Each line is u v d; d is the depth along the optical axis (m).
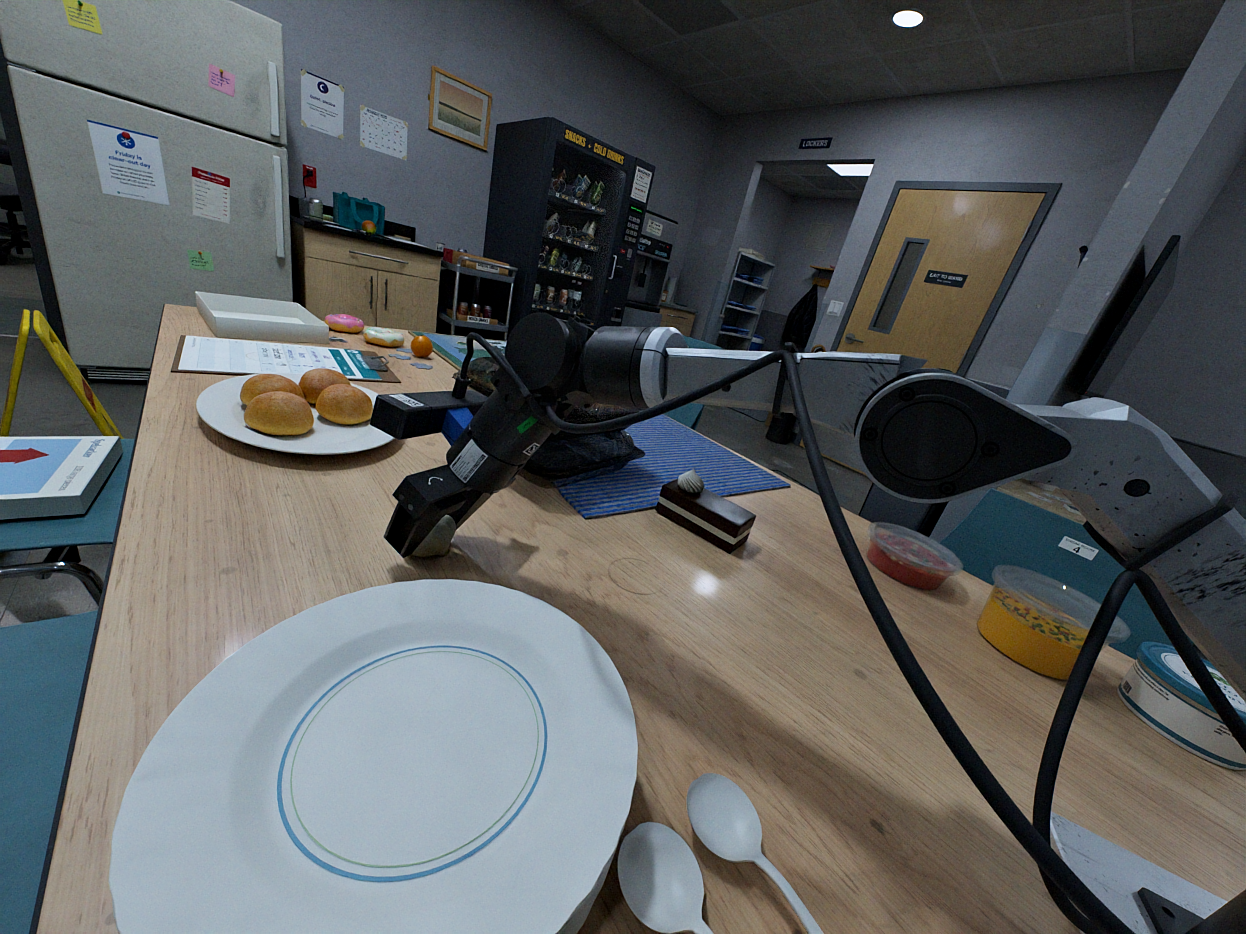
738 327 7.080
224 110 2.046
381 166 3.090
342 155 2.944
